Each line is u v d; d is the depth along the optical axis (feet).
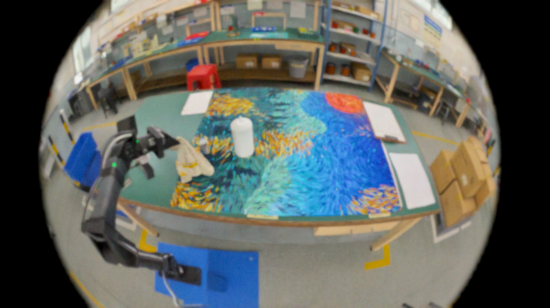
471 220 3.701
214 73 6.868
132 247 0.965
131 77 8.559
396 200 2.166
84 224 0.654
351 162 2.563
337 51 7.597
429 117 7.815
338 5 5.770
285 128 2.951
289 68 7.957
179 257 2.011
